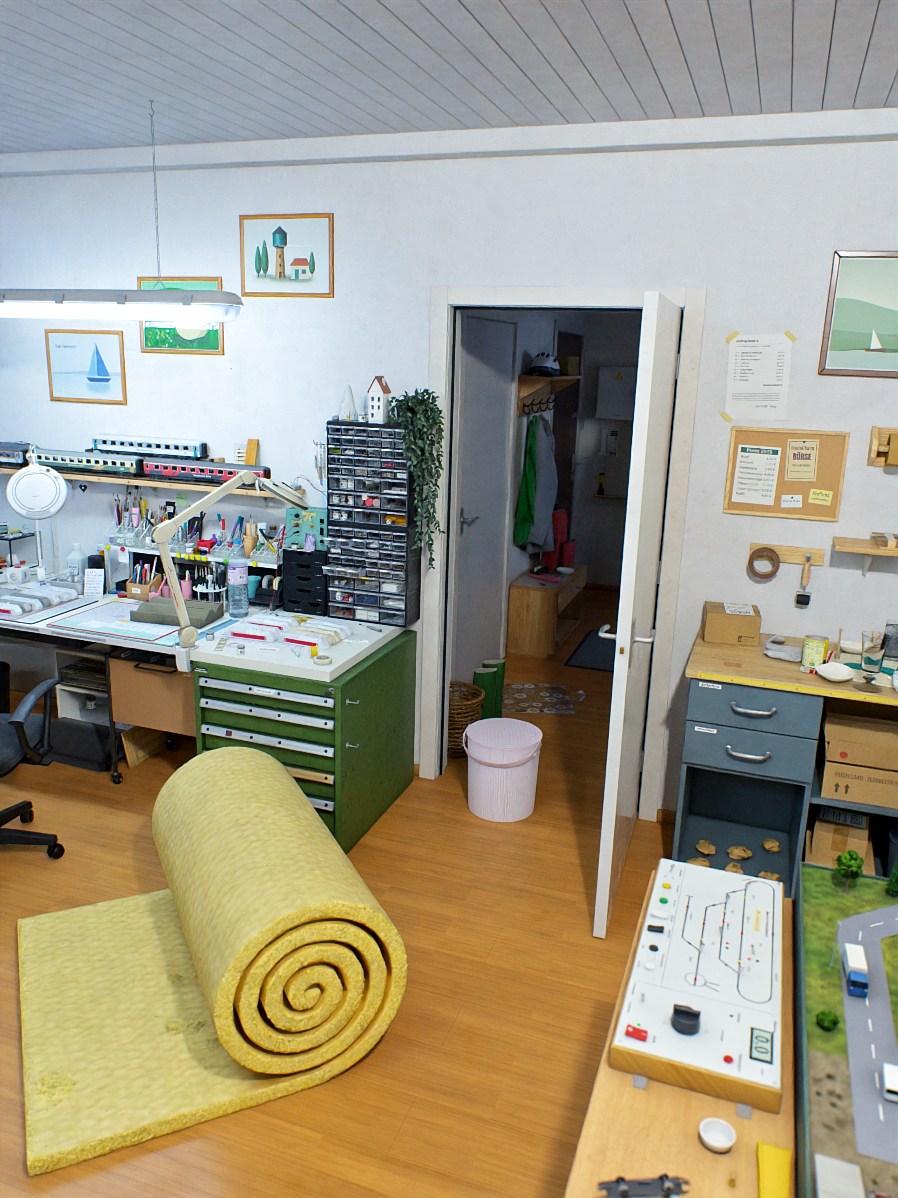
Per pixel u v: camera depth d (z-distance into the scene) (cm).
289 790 290.7
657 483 310.6
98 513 442.7
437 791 400.4
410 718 396.7
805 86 269.9
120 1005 257.7
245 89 291.3
